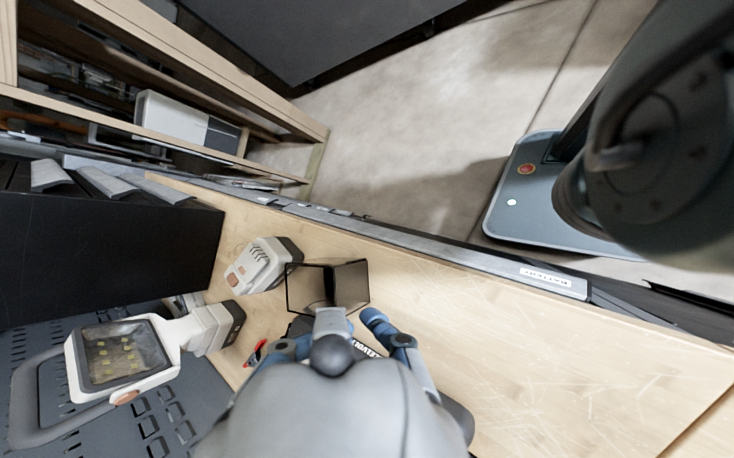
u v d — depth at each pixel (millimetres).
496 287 204
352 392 78
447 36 1092
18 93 588
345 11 957
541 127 891
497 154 975
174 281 460
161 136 847
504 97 961
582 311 173
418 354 144
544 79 886
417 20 986
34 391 271
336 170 1488
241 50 1189
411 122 1195
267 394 75
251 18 1005
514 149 744
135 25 689
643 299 378
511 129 947
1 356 433
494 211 776
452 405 211
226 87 941
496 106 977
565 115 851
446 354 229
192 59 824
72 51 1012
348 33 1063
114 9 646
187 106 1310
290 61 1255
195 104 1437
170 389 439
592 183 105
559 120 861
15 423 242
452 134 1079
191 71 860
